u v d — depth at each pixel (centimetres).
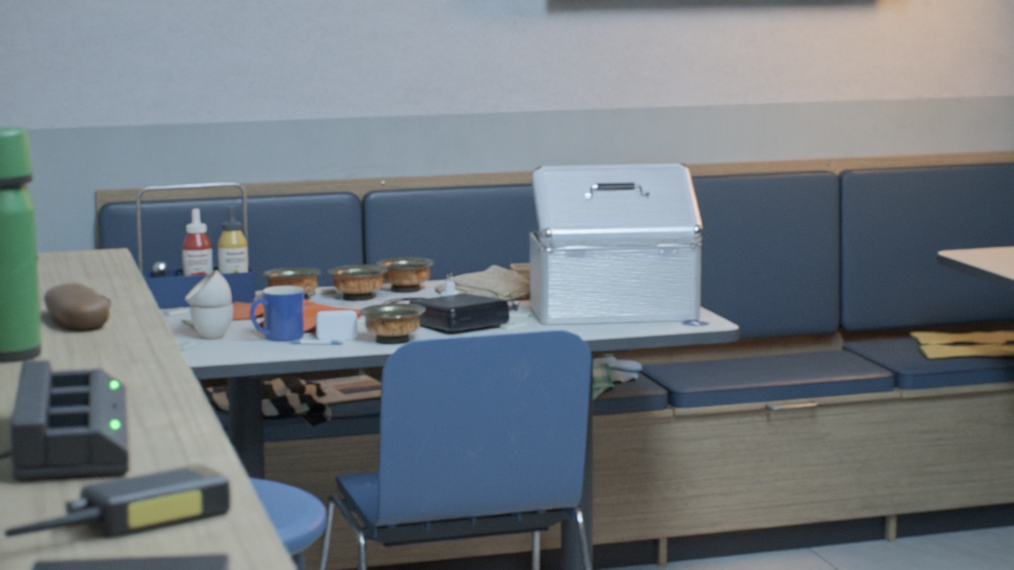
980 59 510.2
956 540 481.1
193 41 453.0
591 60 480.7
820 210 498.8
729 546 470.3
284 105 461.6
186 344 368.0
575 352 348.9
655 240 385.4
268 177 463.6
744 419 460.9
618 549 462.3
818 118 500.3
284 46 459.1
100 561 147.6
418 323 371.5
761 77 493.9
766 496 466.2
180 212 454.2
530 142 480.1
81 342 230.3
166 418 194.5
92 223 454.0
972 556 468.8
